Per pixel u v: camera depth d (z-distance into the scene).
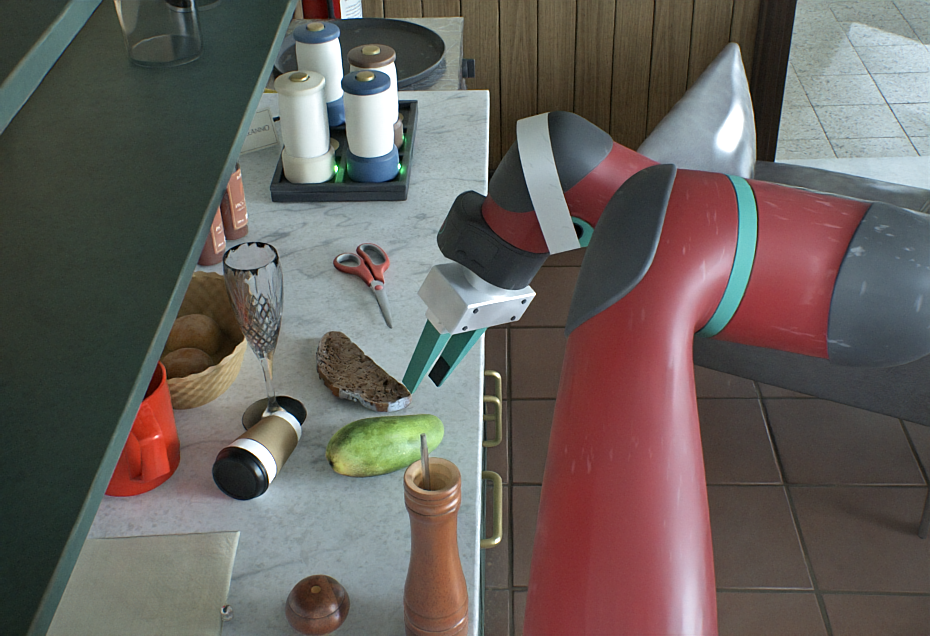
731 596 2.419
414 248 1.780
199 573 1.256
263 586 1.245
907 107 4.197
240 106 1.376
